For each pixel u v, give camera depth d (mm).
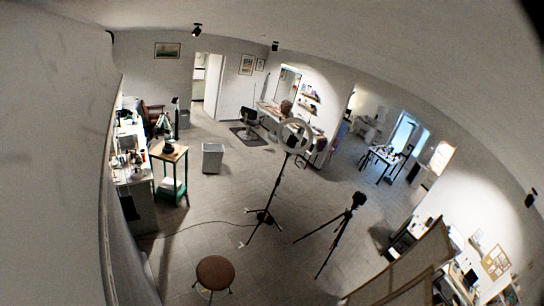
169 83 4170
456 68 346
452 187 1721
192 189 3114
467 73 298
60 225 133
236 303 1788
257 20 1316
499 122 312
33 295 62
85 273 128
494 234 914
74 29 214
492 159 1002
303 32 1347
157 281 1803
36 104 134
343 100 3360
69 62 230
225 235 2518
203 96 6852
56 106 192
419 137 5404
